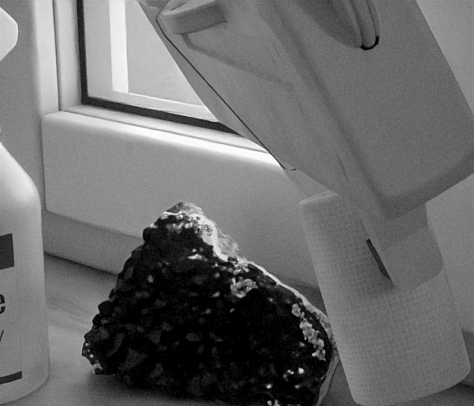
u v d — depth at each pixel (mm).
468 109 325
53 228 765
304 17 314
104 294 713
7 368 575
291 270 618
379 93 318
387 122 319
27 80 712
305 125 352
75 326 669
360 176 324
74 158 703
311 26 314
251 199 623
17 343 575
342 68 316
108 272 744
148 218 675
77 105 738
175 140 656
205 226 590
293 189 604
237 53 403
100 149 687
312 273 609
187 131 674
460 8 520
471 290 552
